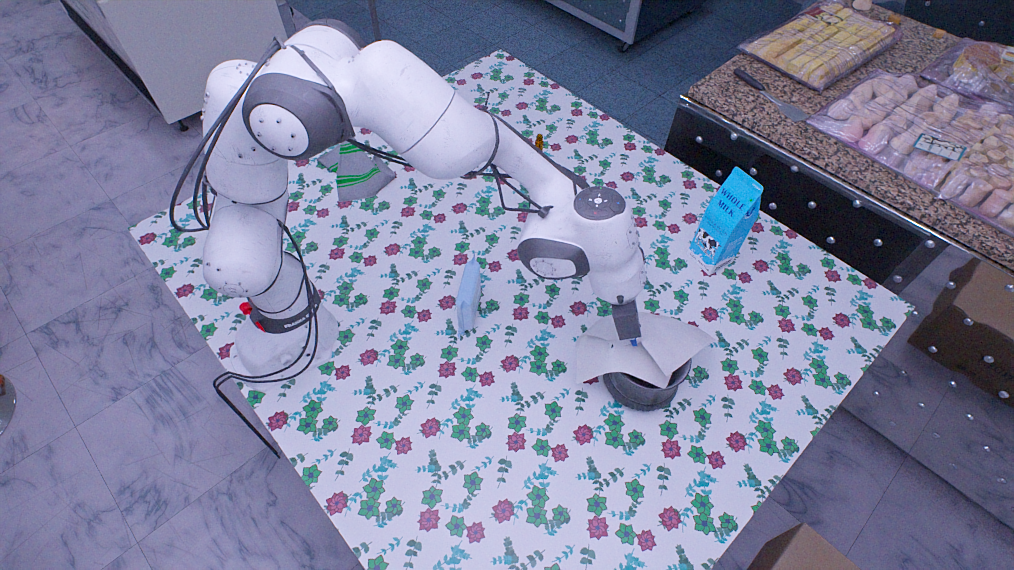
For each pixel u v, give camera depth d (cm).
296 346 109.8
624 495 100.3
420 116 65.7
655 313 124.2
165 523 166.0
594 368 104.3
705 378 114.8
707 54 326.7
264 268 85.4
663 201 145.5
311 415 107.9
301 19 338.9
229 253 82.4
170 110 258.9
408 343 118.1
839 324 123.7
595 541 95.6
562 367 115.5
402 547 94.3
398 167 150.8
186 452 178.8
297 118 61.7
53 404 187.4
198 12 242.4
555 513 98.2
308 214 139.6
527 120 164.4
